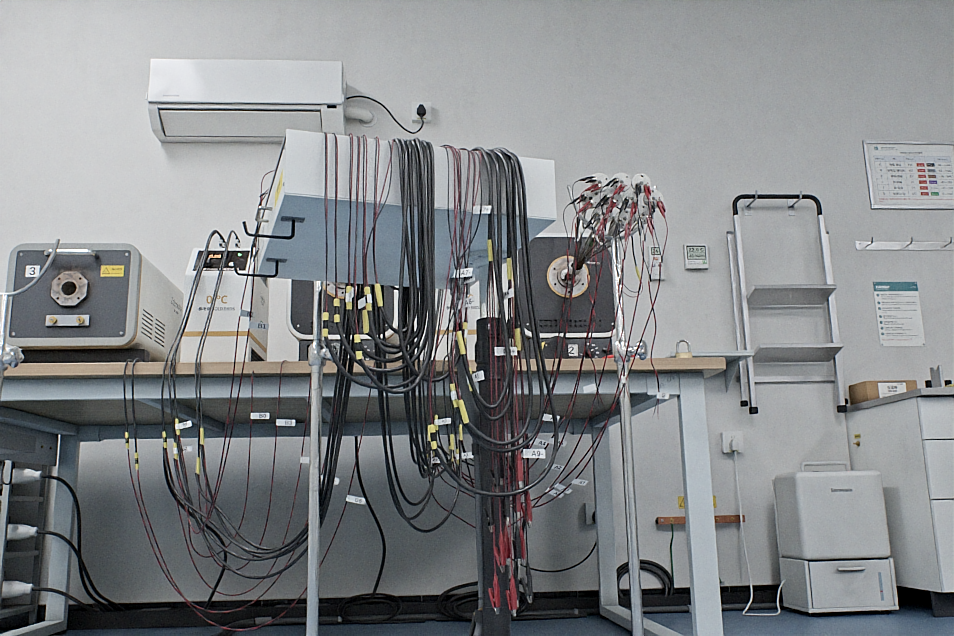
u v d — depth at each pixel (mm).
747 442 3619
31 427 2962
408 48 3912
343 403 1868
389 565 3411
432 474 1919
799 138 3948
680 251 3787
